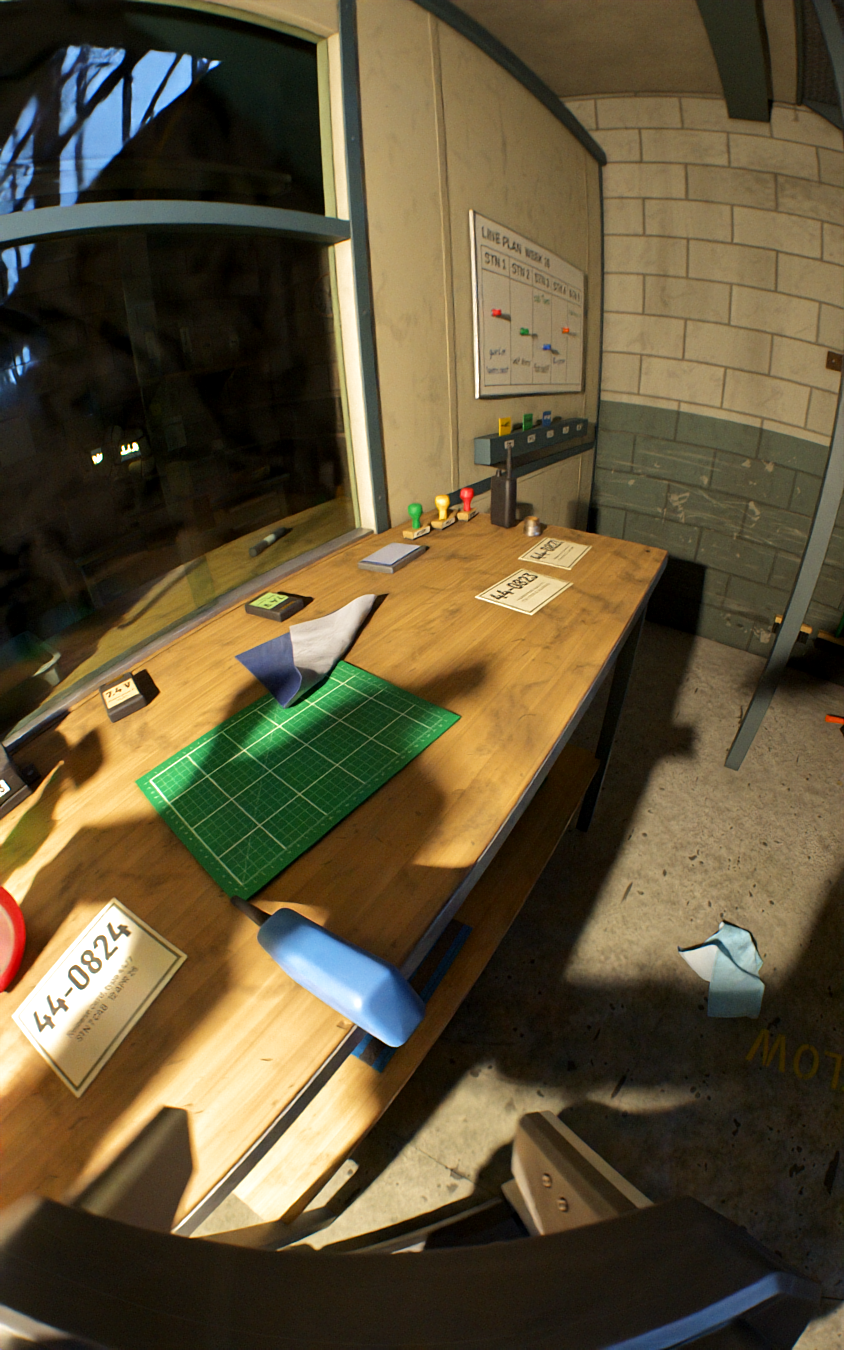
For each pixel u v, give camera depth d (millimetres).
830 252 949
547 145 898
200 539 2680
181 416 2526
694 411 1770
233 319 2466
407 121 541
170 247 1829
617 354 1801
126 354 2022
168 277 1955
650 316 1603
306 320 2506
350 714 544
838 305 1084
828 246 935
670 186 1130
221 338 2313
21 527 1969
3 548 1921
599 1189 58
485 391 1168
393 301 795
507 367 1212
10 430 1688
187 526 1818
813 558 1099
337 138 487
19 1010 267
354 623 680
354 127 477
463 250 876
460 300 953
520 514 1652
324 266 2194
